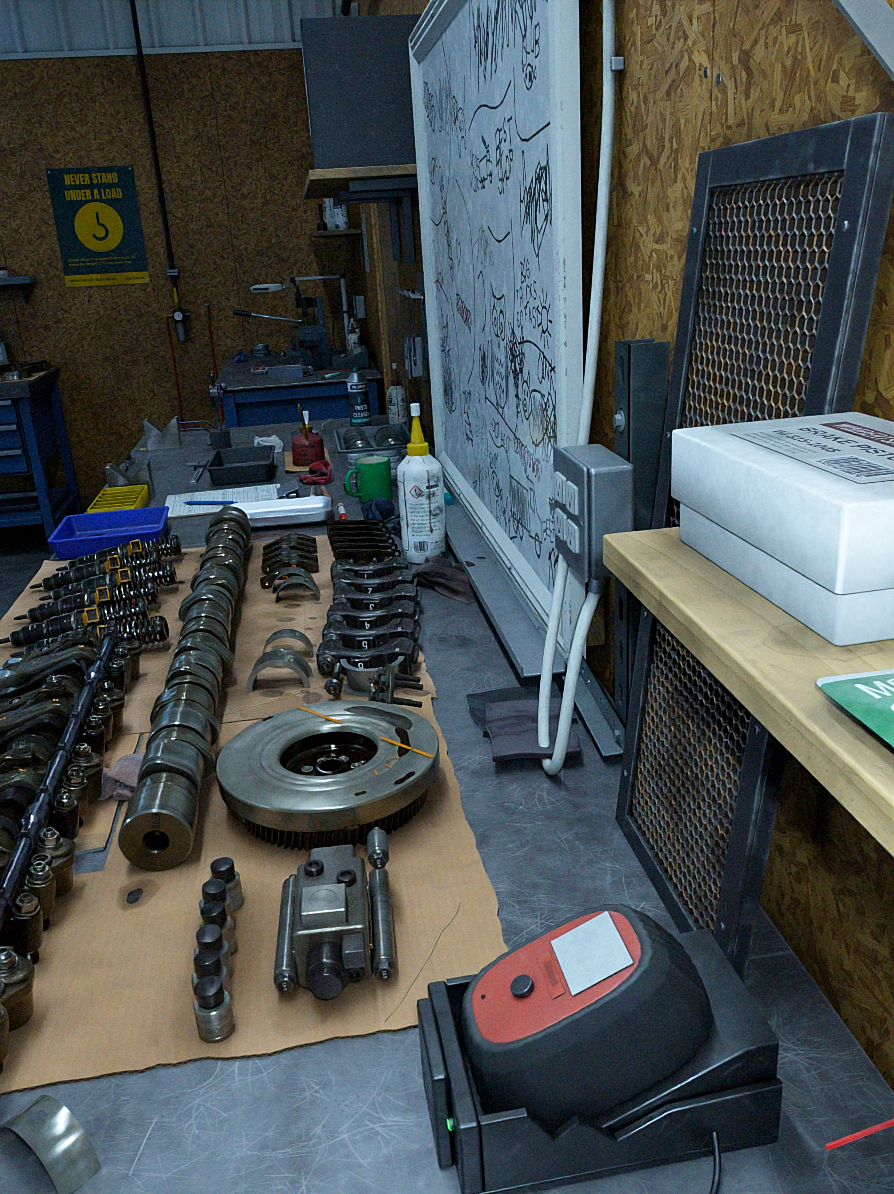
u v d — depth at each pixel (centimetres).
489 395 164.4
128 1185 64.2
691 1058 63.3
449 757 114.3
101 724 113.7
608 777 108.1
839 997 75.1
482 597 150.3
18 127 514.4
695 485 51.1
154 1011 78.3
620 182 103.5
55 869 89.3
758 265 71.0
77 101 514.5
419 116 206.1
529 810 102.9
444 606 160.9
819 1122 65.6
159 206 537.1
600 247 104.5
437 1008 68.4
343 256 560.0
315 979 74.9
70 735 108.8
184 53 514.4
